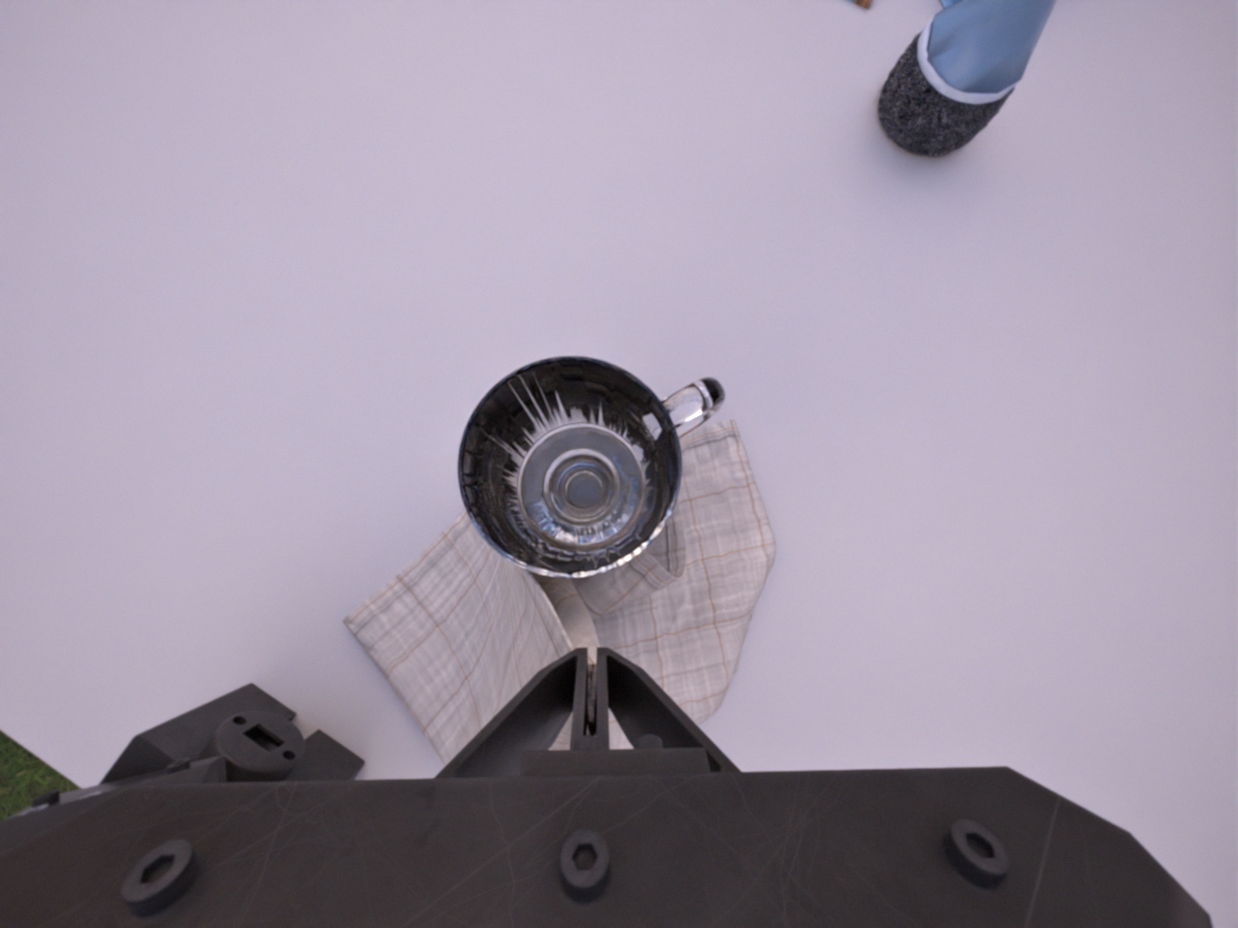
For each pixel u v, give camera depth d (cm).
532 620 16.3
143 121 31.4
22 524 27.4
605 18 33.9
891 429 30.3
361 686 26.9
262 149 31.5
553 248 31.2
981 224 32.7
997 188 33.1
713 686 25.6
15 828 13.9
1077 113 34.3
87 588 27.1
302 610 27.3
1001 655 28.5
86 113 31.4
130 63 32.0
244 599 27.3
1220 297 32.5
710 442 28.8
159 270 30.0
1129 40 35.4
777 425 30.0
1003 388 31.0
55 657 26.5
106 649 26.6
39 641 26.6
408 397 29.4
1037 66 34.7
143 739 20.1
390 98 32.4
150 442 28.4
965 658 28.3
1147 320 32.1
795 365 30.7
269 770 20.8
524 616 17.5
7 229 30.0
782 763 27.1
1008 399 30.9
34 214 30.2
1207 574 29.7
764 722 27.4
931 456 30.1
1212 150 34.3
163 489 28.0
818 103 33.6
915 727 27.7
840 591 28.6
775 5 34.7
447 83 32.7
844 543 29.1
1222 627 29.2
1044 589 29.1
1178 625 29.1
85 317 29.4
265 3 33.1
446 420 29.3
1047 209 33.0
